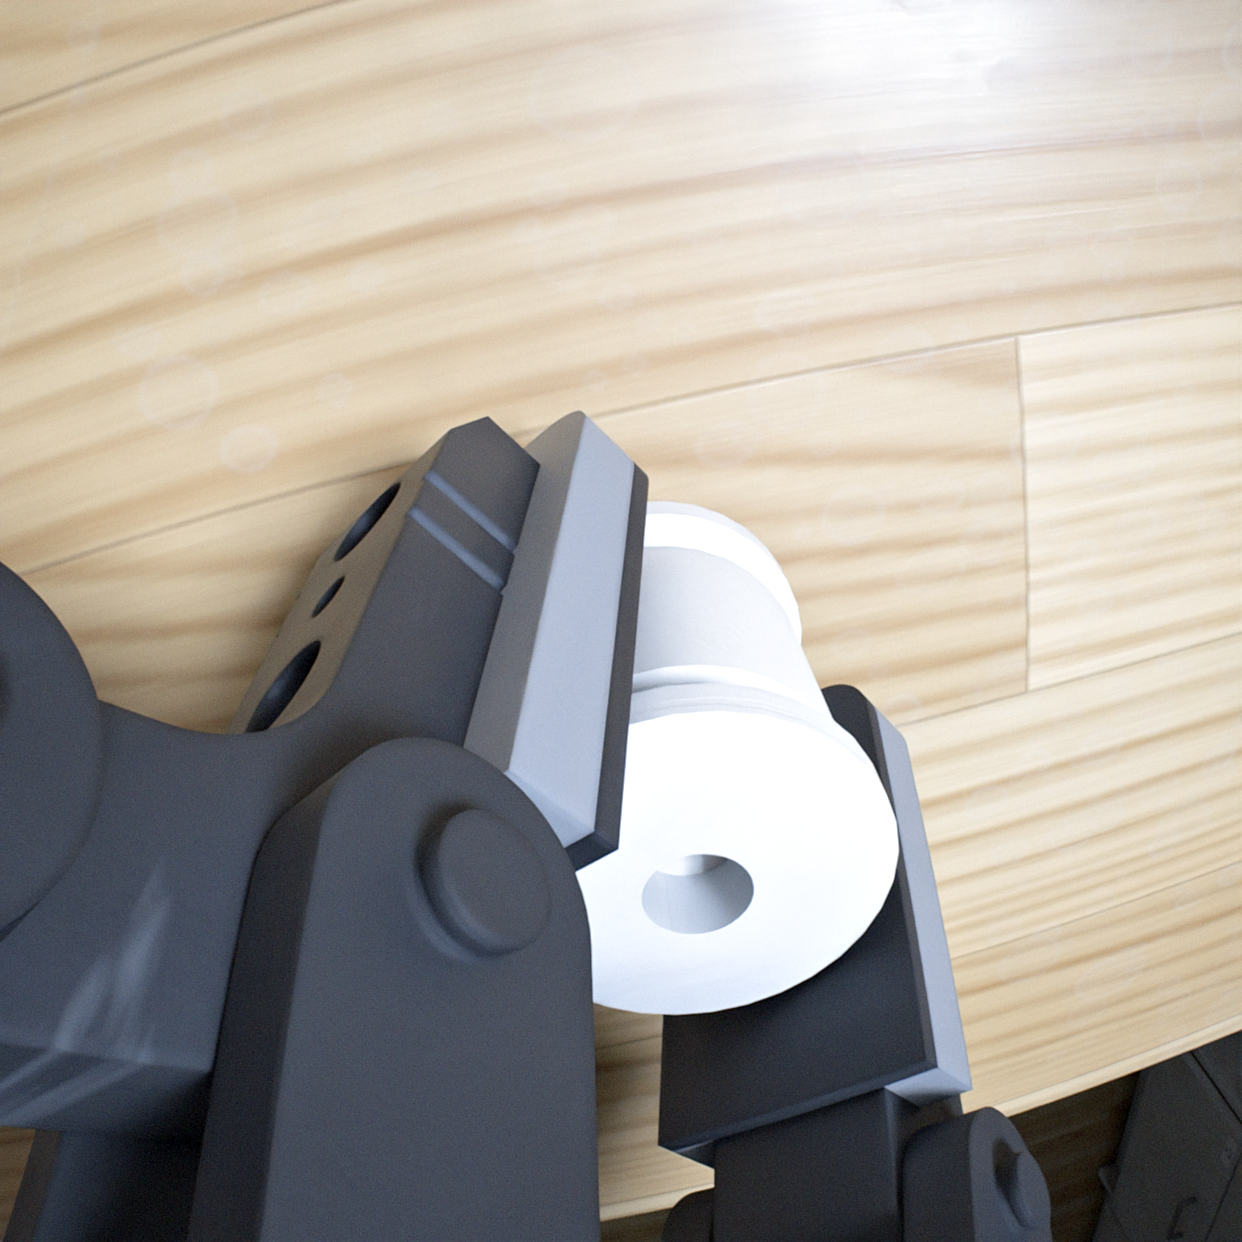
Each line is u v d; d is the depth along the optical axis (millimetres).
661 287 74
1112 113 70
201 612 82
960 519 86
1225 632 96
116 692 84
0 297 67
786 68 67
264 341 72
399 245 70
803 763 52
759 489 83
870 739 75
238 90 63
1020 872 108
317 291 71
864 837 56
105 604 80
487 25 63
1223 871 114
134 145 63
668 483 82
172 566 79
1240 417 85
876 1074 55
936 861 105
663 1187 129
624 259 73
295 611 57
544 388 77
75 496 75
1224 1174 1201
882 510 85
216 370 72
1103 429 84
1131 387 82
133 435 74
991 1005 119
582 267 73
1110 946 117
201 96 62
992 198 73
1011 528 87
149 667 83
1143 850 110
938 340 78
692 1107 64
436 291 72
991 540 88
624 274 73
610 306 74
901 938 61
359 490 79
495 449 60
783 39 66
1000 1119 55
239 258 69
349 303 72
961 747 98
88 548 77
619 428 79
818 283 75
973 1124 51
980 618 91
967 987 116
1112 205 74
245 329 71
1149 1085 1428
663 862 55
